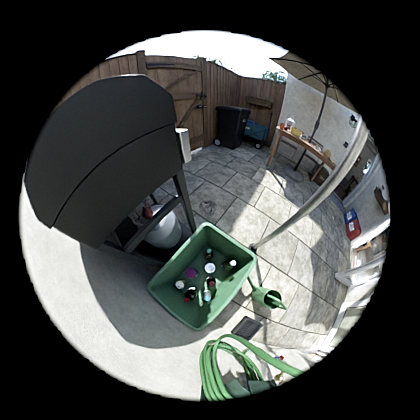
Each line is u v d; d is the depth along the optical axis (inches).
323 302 15.14
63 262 3.59
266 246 34.06
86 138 2.17
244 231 37.53
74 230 3.73
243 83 37.27
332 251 27.24
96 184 4.46
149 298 15.83
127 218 30.08
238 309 23.73
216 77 26.78
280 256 31.55
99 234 6.17
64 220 2.73
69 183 2.49
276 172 57.00
